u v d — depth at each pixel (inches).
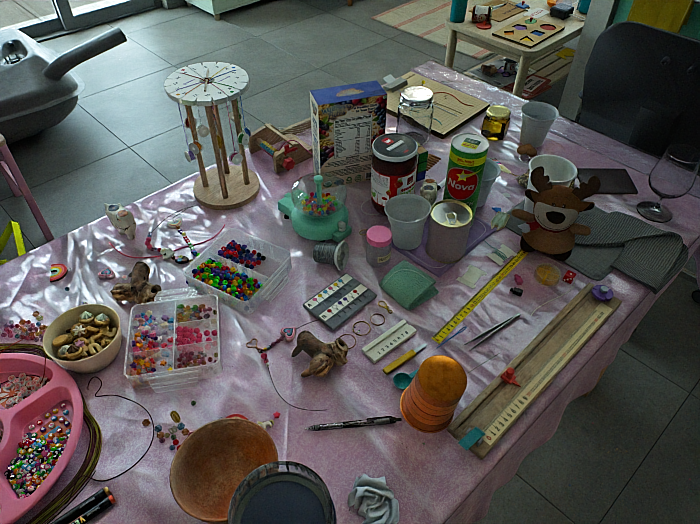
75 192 93.41
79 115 111.12
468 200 40.38
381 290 38.18
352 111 41.91
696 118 50.65
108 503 27.45
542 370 32.96
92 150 102.33
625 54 51.66
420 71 61.42
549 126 49.11
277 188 46.27
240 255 40.01
